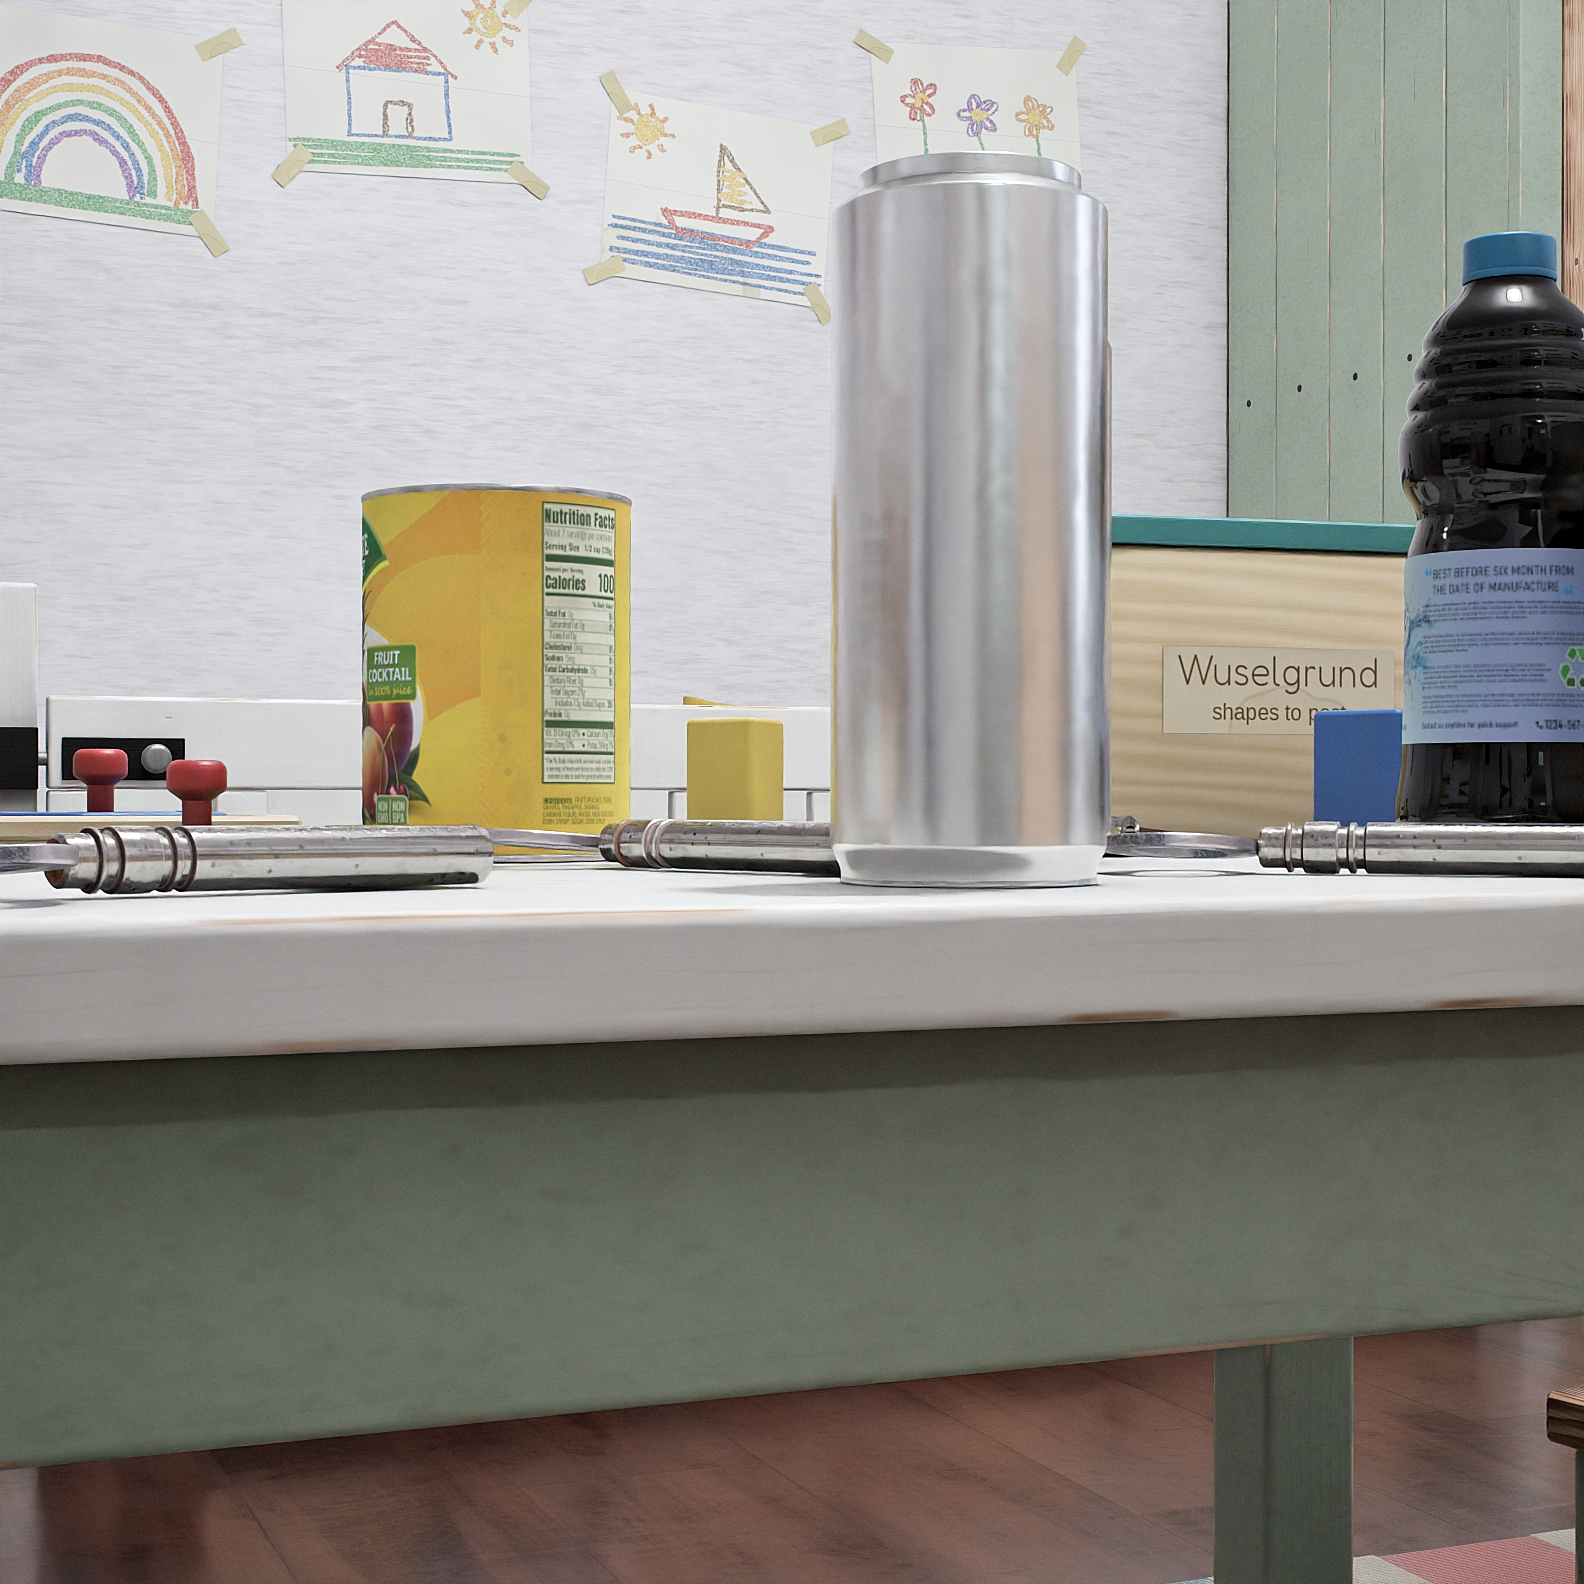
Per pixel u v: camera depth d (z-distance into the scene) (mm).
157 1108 409
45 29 2650
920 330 493
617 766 694
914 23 3035
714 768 901
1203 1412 2034
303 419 2756
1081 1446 1927
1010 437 492
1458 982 470
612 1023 407
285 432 2749
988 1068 466
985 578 491
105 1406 406
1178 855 612
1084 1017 441
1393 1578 1593
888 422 497
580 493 680
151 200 2692
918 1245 461
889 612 497
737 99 2948
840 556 509
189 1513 1745
